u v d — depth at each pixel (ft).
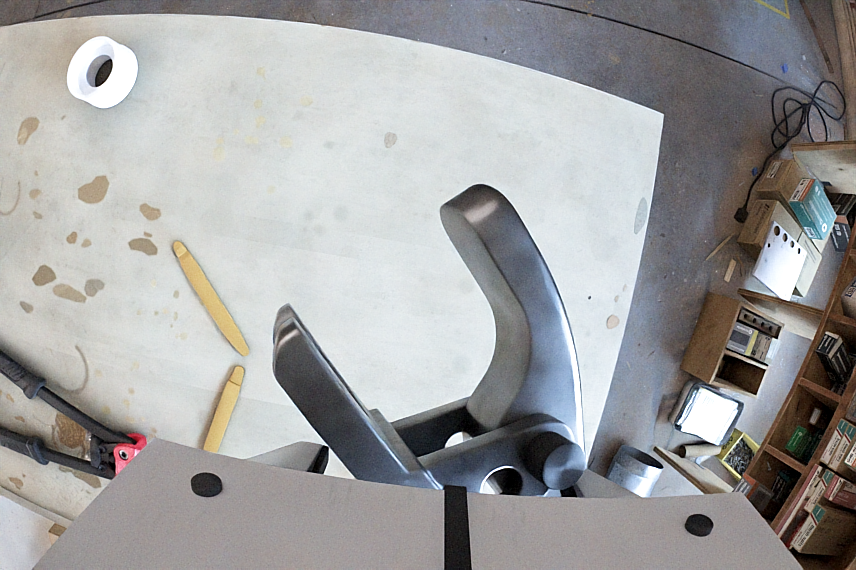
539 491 0.453
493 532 0.267
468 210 0.447
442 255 1.552
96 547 0.183
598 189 1.597
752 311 4.415
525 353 0.474
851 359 3.663
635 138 1.590
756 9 4.516
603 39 4.316
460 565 0.233
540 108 1.525
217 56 1.339
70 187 1.313
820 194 4.277
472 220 0.443
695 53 4.481
